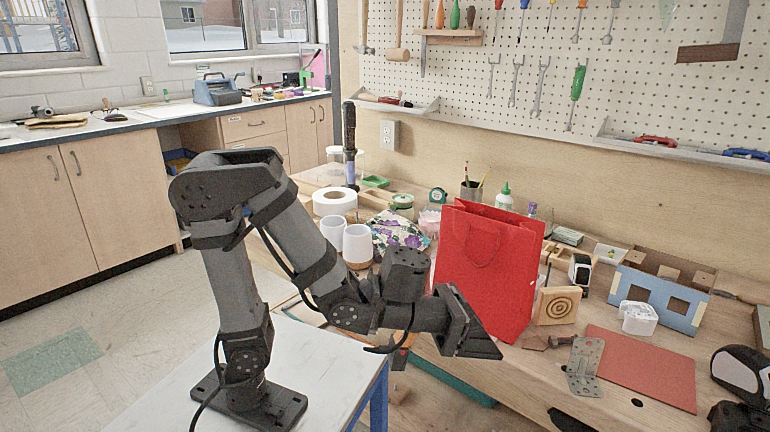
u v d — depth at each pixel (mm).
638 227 1202
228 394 635
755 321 892
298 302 1767
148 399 670
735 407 652
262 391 649
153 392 682
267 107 2786
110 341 1912
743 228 1047
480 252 831
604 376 762
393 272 570
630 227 1215
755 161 880
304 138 3145
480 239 823
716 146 1004
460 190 1402
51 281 2092
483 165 1457
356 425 1521
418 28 1413
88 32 2523
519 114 1286
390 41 1538
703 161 1030
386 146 1660
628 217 1210
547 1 1137
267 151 537
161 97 2792
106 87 2565
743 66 929
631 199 1190
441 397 1341
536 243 807
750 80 951
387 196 1484
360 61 1619
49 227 2024
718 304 966
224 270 539
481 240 823
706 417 688
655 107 1057
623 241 1240
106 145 2122
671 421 681
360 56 1611
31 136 1933
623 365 787
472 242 836
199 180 469
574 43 1084
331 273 559
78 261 2164
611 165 1195
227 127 2623
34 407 1584
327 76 3217
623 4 1031
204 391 673
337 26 1676
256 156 550
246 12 3276
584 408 721
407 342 642
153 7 2646
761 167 877
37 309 2121
